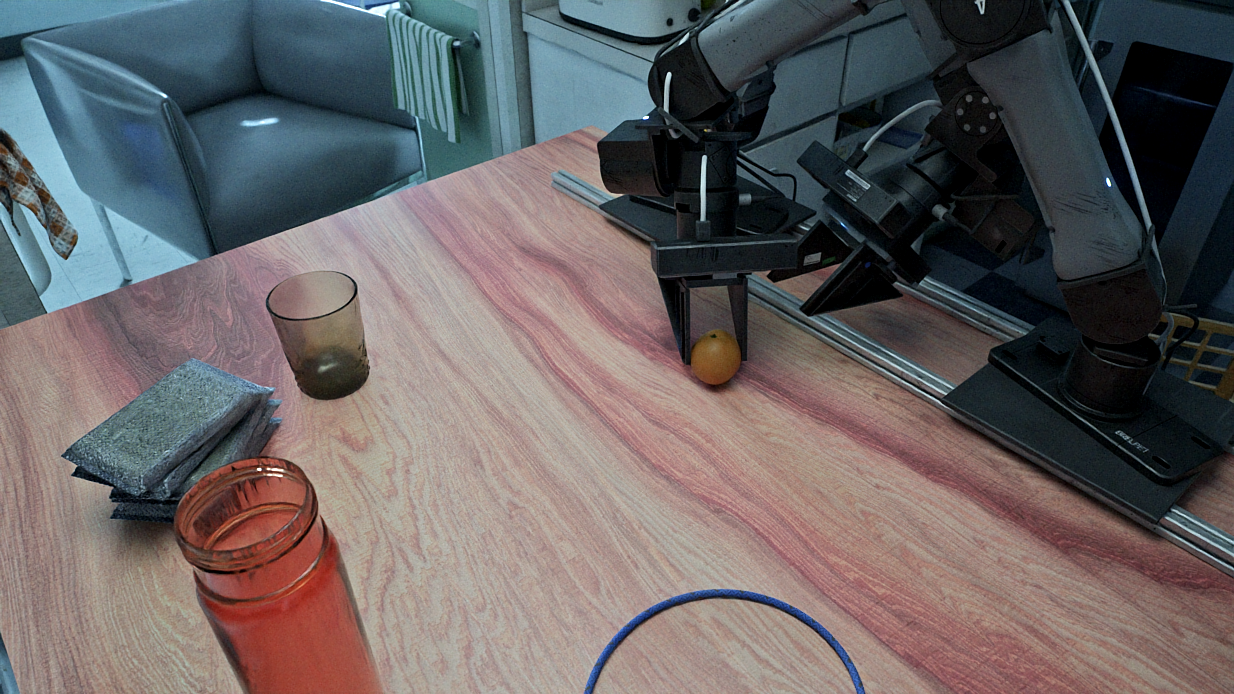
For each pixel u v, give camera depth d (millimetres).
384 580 647
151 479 639
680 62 735
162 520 686
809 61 1705
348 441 767
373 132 2362
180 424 672
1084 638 602
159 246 2765
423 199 1131
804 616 612
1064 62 616
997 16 587
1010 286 2534
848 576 646
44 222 1062
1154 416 730
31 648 604
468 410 799
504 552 667
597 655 595
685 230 802
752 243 739
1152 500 668
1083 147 626
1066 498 705
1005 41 594
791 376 834
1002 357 795
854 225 785
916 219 781
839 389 817
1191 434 712
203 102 2431
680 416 789
